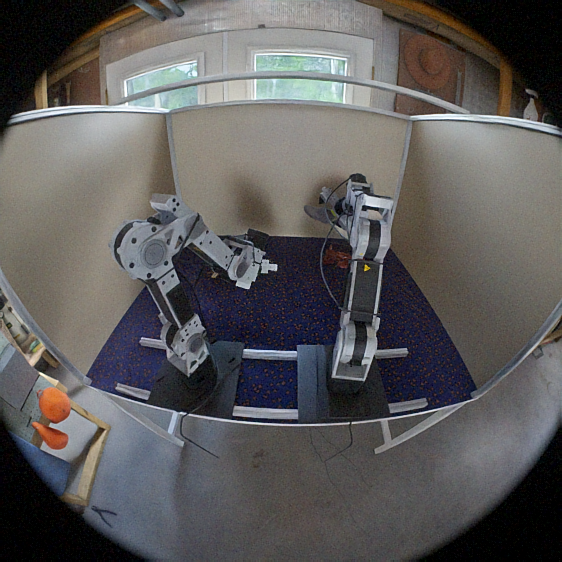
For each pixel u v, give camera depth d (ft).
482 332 1.568
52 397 1.777
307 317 2.374
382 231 1.301
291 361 1.914
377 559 1.433
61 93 2.299
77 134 1.228
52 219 1.189
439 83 2.588
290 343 2.084
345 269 3.162
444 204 2.192
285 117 2.779
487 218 1.522
